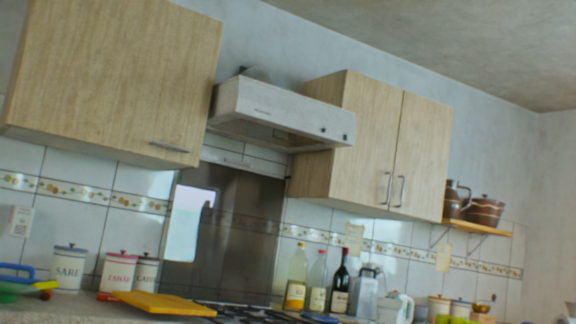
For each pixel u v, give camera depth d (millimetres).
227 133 2272
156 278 2183
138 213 2160
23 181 1963
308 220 2551
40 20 1717
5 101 1874
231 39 2397
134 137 1843
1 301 1461
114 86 1819
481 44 2565
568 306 2588
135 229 2151
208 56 1990
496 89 3116
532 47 2512
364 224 2713
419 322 2587
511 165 3277
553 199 3217
